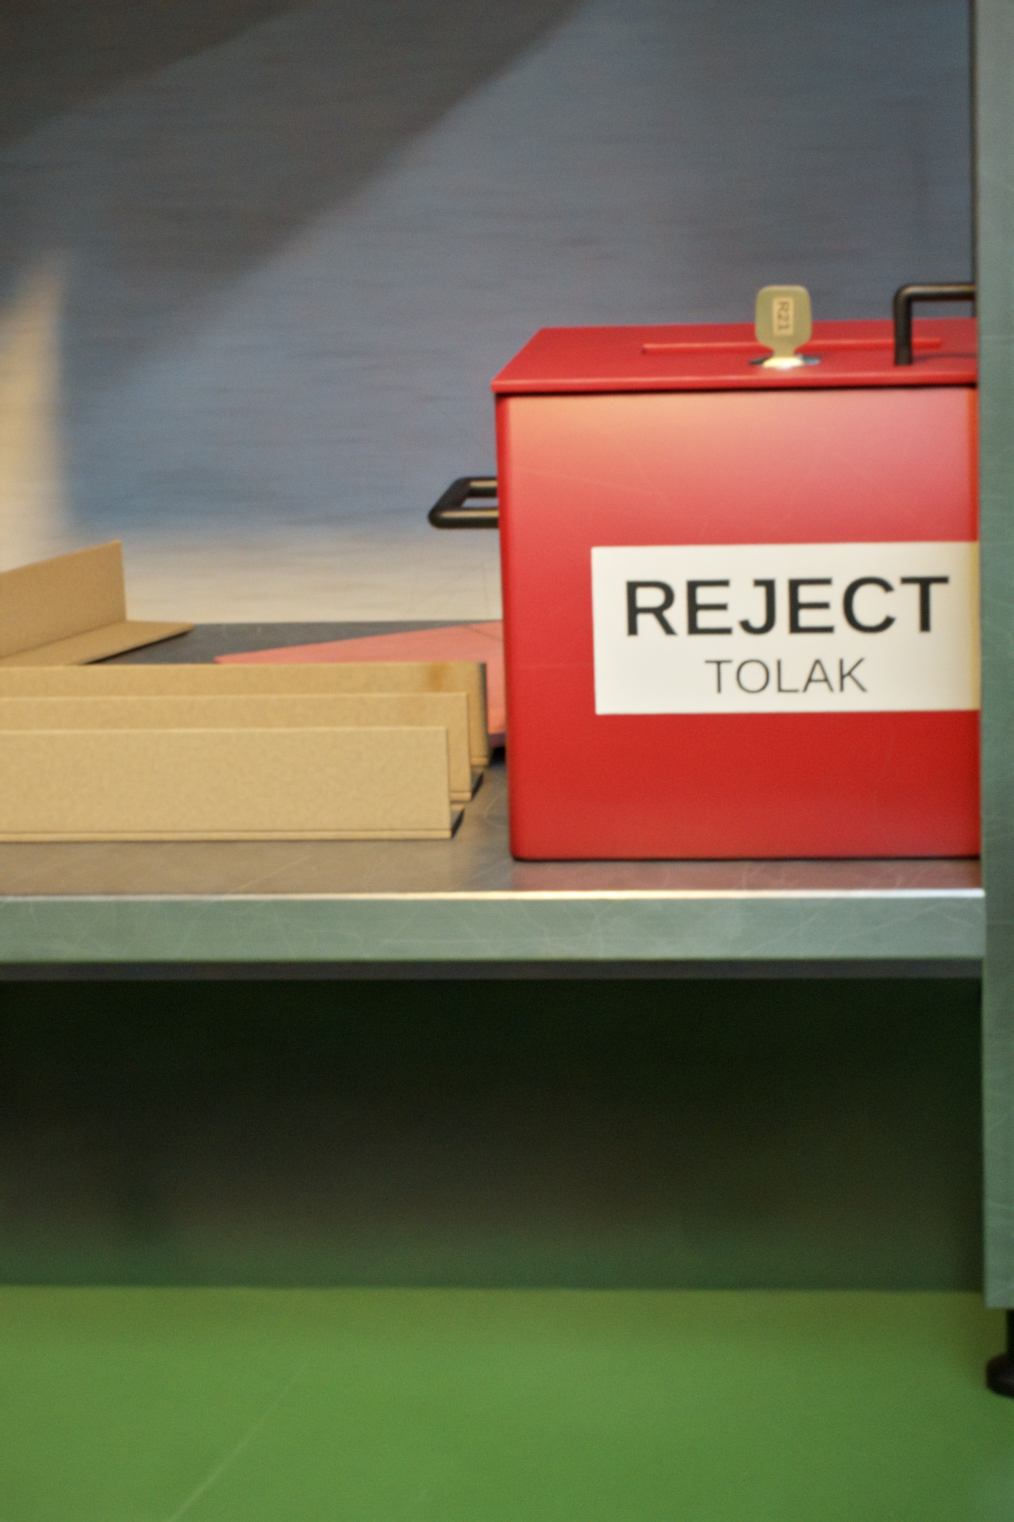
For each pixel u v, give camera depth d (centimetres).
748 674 168.2
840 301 231.2
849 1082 214.0
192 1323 181.1
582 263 232.4
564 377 166.8
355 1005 232.2
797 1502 158.8
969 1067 215.9
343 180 233.0
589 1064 218.9
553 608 168.6
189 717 183.9
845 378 164.8
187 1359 176.7
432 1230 192.6
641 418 166.5
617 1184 198.5
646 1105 211.2
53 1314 182.9
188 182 234.0
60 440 238.2
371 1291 184.5
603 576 168.0
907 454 165.5
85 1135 209.4
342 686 190.5
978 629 165.3
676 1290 183.2
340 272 234.1
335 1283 185.7
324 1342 178.2
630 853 170.5
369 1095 214.6
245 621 239.3
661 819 170.0
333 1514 159.2
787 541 166.9
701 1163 201.3
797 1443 164.8
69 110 233.9
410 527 236.9
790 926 165.2
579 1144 205.0
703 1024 225.8
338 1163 203.3
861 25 227.7
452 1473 162.9
